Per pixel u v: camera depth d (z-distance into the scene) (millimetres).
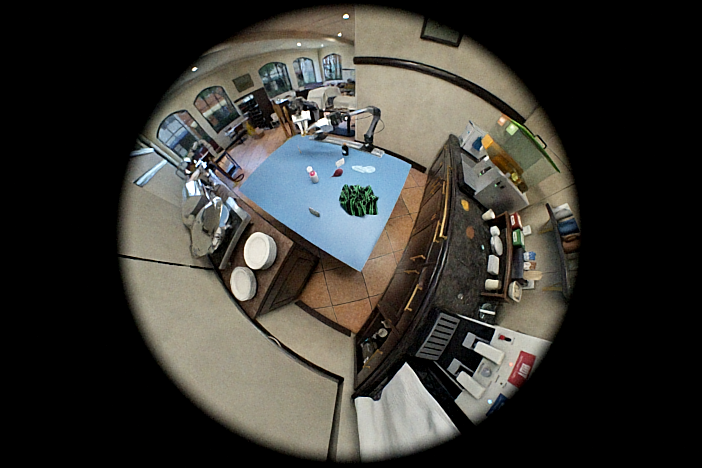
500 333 99
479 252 473
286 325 719
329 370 456
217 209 481
